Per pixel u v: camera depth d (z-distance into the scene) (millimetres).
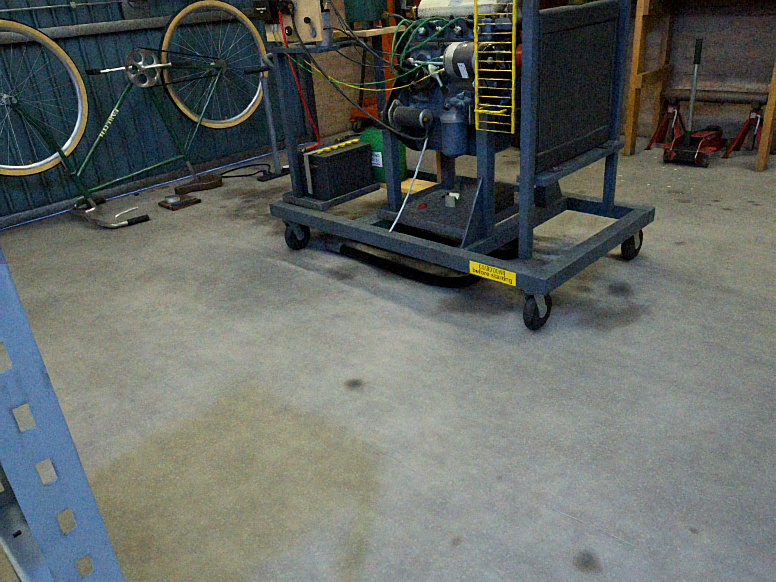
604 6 1772
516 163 3491
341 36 2434
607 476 1295
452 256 1893
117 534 1257
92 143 3349
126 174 3528
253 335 1952
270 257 2522
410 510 1253
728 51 3319
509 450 1389
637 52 3212
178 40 3546
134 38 3360
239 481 1367
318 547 1188
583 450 1370
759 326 1769
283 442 1474
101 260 2639
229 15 3694
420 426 1488
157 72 3148
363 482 1334
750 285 1992
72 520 1301
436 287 2157
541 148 1734
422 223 2088
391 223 2257
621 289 2037
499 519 1215
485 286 2134
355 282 2245
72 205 3329
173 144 3670
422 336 1865
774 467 1281
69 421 1617
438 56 2006
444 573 1114
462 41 1938
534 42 1555
